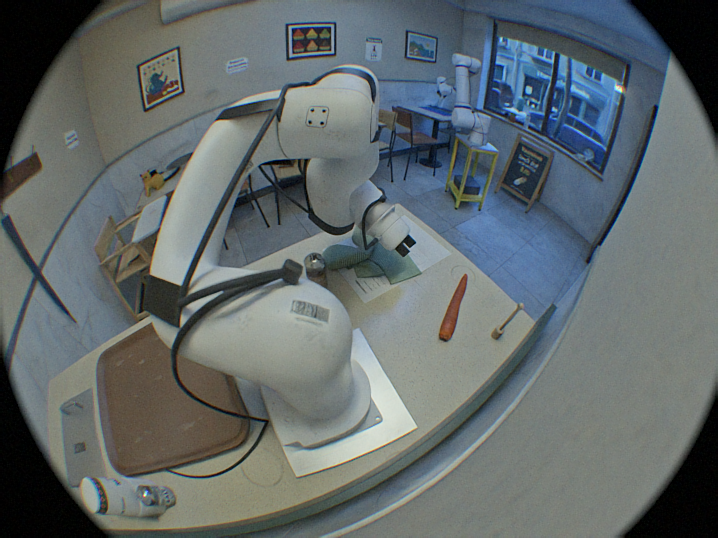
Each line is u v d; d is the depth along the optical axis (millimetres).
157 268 136
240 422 302
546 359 210
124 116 940
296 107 182
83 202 727
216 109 1541
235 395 318
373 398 347
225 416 304
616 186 1515
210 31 944
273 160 256
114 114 843
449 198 2467
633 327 70
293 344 124
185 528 115
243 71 1438
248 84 1560
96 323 702
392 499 138
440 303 483
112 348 317
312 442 238
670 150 61
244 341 123
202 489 200
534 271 1793
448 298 491
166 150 1466
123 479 105
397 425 317
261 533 154
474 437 176
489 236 2072
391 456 289
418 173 2827
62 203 475
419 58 2186
